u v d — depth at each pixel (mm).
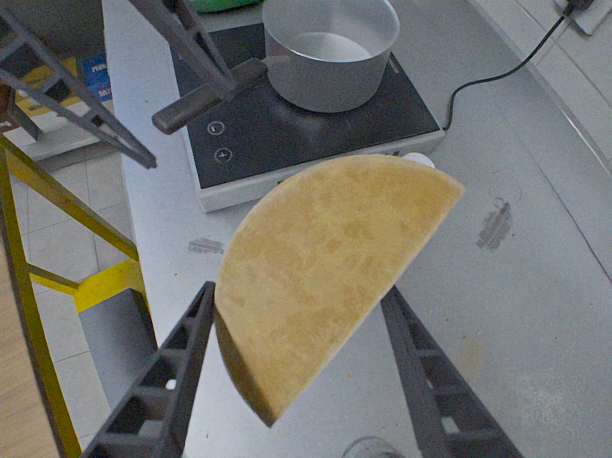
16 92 1153
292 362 135
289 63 399
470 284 457
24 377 366
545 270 473
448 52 643
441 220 137
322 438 373
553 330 439
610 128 426
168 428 90
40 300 1247
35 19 1334
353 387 397
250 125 454
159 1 106
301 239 141
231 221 470
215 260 447
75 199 780
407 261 136
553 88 492
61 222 1379
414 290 449
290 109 470
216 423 372
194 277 436
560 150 496
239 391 136
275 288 139
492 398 400
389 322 143
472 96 599
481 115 582
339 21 503
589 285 469
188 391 107
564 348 430
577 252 489
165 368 117
